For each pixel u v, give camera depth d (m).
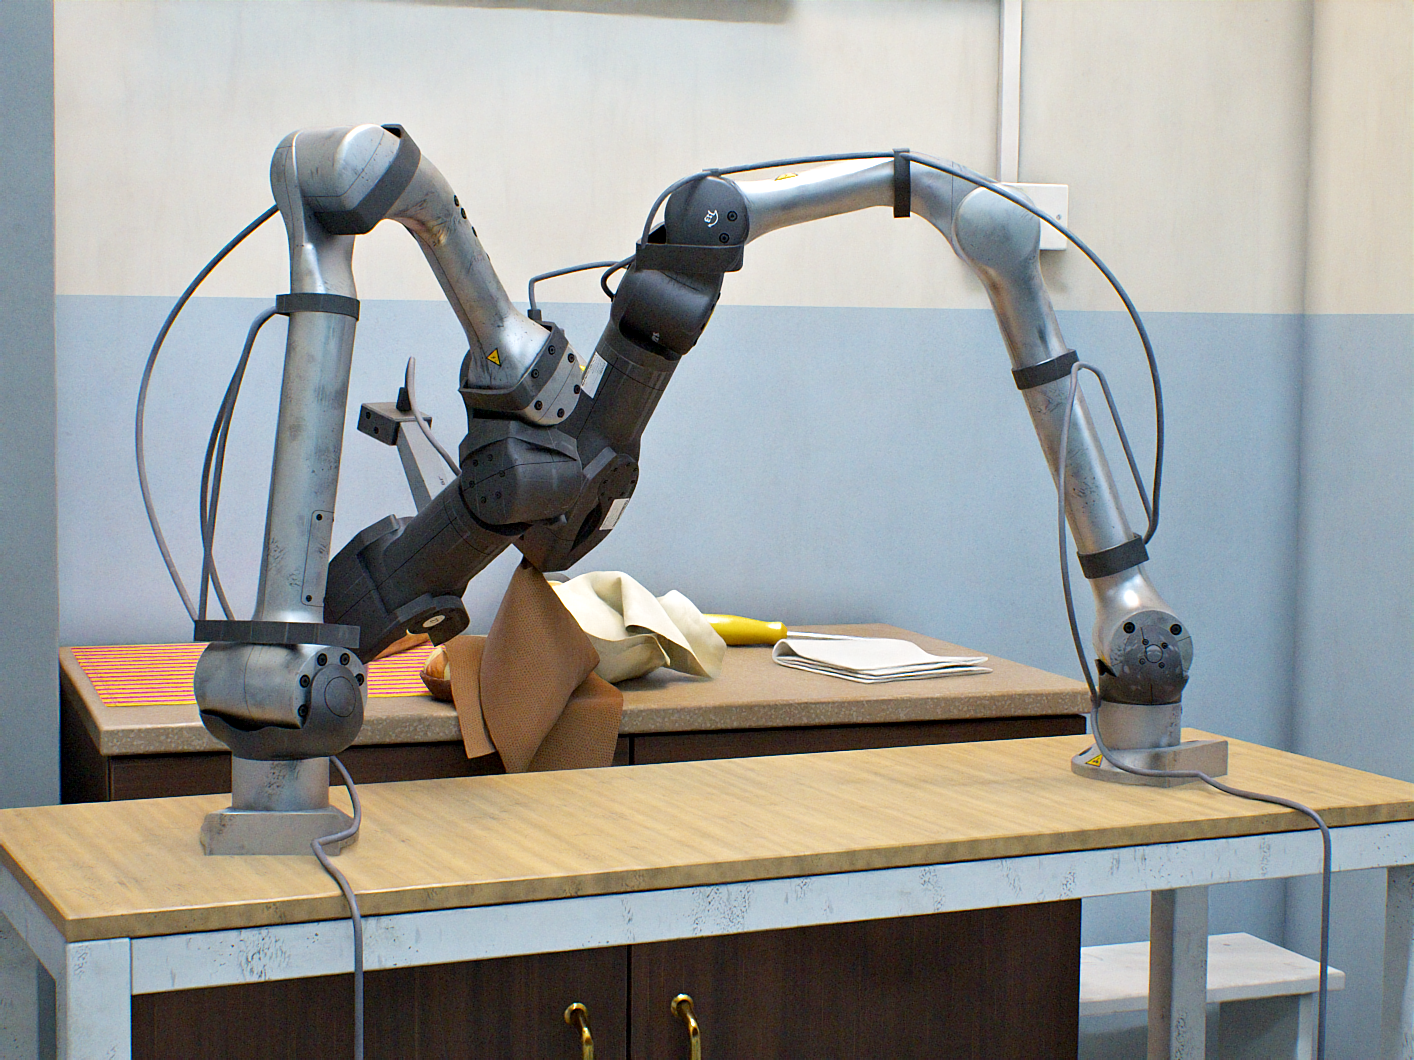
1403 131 2.644
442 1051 2.058
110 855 1.623
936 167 1.901
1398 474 2.661
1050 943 2.234
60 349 2.390
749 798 1.848
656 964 2.113
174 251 2.417
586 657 2.083
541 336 1.801
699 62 2.574
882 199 1.939
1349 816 1.855
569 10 2.525
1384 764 2.693
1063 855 1.751
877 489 2.677
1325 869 1.804
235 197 2.432
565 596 2.192
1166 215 2.764
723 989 2.135
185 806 1.791
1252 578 2.837
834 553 2.667
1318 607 2.811
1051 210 2.678
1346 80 2.743
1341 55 2.752
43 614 2.004
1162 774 1.908
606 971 2.099
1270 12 2.786
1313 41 2.804
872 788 1.895
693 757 2.109
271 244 2.447
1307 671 2.834
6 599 1.993
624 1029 2.109
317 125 2.452
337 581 1.935
